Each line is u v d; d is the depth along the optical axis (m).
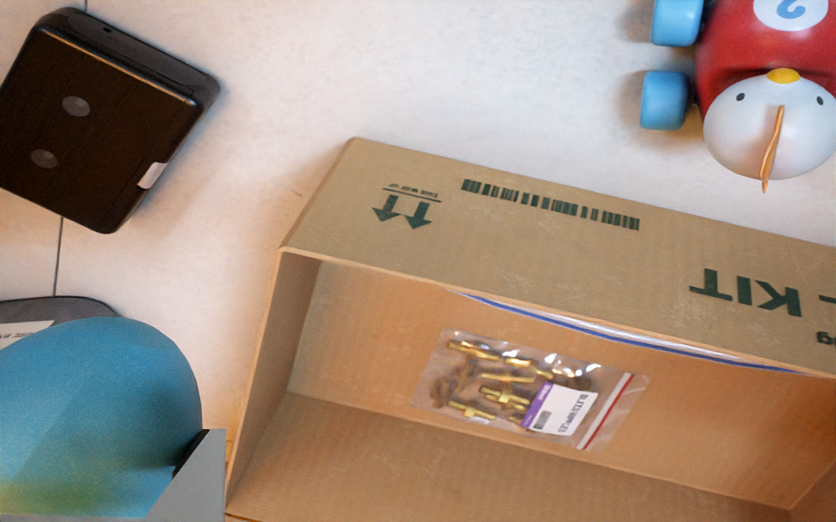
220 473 0.201
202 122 0.509
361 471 0.585
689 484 0.623
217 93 0.485
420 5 0.446
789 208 0.483
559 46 0.448
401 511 0.567
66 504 0.209
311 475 0.576
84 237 0.577
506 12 0.442
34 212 0.570
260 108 0.497
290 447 0.591
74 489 0.209
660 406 0.583
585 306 0.415
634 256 0.453
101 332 0.224
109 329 0.225
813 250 0.486
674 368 0.561
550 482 0.605
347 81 0.479
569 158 0.486
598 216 0.476
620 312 0.416
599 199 0.489
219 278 0.580
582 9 0.435
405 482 0.585
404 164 0.484
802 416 0.569
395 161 0.484
